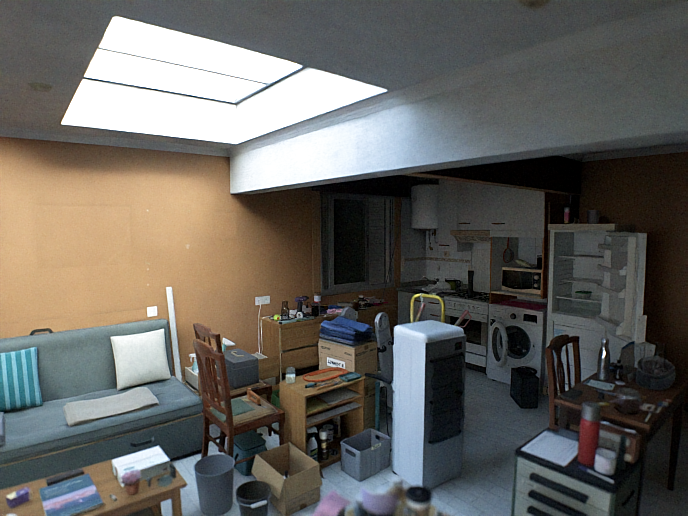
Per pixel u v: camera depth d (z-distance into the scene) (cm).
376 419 318.9
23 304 307.6
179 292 384.2
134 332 341.8
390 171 252.0
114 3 132.9
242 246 421.9
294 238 460.5
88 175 331.3
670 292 377.2
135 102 318.9
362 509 133.0
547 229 414.6
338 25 153.1
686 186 363.1
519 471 197.8
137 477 193.7
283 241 451.9
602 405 214.8
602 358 249.3
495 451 312.4
